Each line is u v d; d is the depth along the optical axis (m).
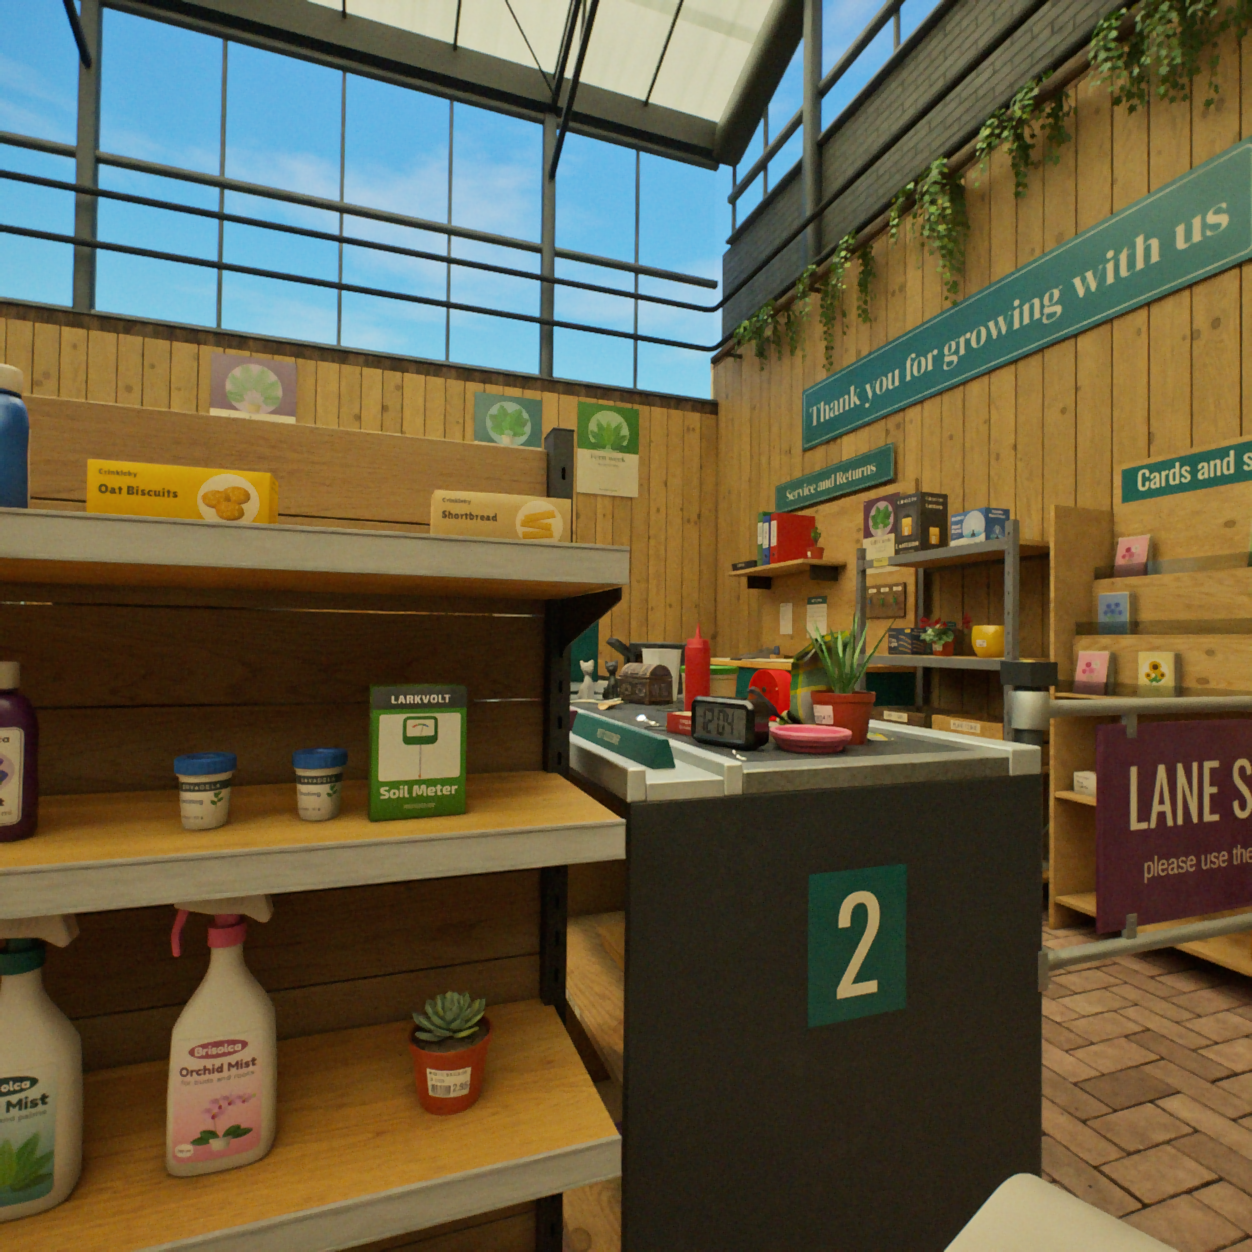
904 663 3.206
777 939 0.925
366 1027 0.927
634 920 0.857
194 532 0.602
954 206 3.485
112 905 0.578
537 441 5.379
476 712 0.992
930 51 3.853
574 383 5.482
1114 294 2.753
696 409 5.853
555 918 0.997
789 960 0.931
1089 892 2.651
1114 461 2.756
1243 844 1.372
